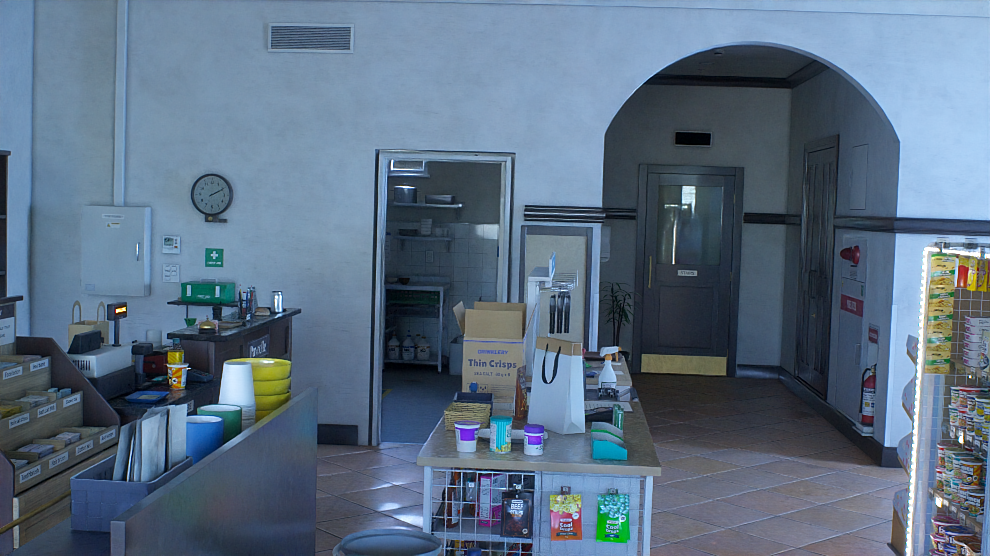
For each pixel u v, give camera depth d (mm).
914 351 5512
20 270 8170
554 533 3673
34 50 8232
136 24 8175
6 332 4446
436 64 8062
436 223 12336
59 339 8342
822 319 10221
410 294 11822
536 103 8035
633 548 3750
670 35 7952
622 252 12240
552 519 3673
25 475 3748
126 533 1444
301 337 8230
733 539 6138
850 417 9031
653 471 3695
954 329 5395
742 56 10446
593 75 8000
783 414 10046
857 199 9064
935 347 5249
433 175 12317
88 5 8189
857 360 8877
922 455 5438
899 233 7932
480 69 8045
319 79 8118
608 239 10001
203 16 8143
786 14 7895
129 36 8183
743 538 6161
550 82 8020
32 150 8274
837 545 6069
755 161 12101
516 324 5056
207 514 1774
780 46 8012
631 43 7971
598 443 3780
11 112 7947
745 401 10699
